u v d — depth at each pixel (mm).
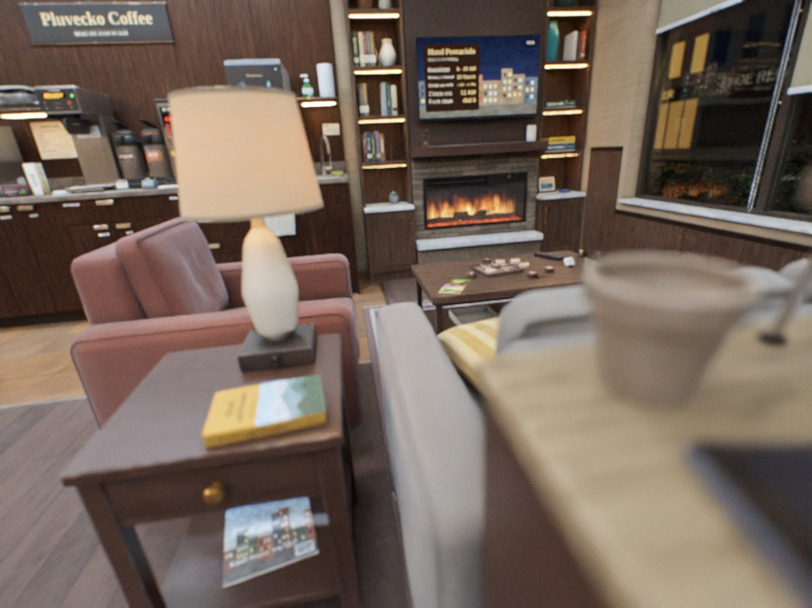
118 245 1257
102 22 2911
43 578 1130
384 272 3579
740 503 211
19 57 2918
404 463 703
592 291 305
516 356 405
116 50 2993
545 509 301
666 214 2718
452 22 3052
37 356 2502
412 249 3520
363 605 1017
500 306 2472
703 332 263
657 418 304
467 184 3472
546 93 3587
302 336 1032
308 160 881
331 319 1281
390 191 3659
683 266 341
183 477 720
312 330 1065
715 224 2365
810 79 1891
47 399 2021
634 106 2909
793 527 191
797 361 368
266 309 948
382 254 3500
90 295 1253
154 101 3137
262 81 2713
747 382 342
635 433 290
